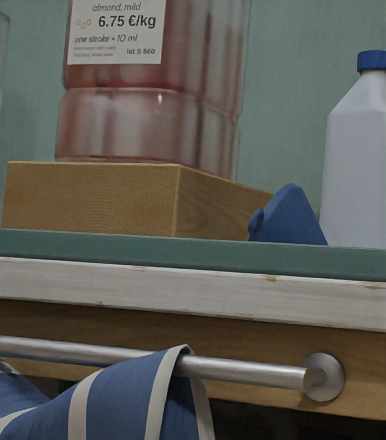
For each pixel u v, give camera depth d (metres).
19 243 0.867
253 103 1.362
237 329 0.780
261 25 1.368
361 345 0.739
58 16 1.505
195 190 1.038
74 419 0.743
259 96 1.359
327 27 1.329
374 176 1.133
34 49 1.517
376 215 1.129
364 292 0.713
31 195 1.083
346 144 1.155
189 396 0.746
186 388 0.747
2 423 0.753
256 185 1.348
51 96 1.496
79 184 1.059
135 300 0.787
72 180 1.063
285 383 0.695
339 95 1.313
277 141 1.342
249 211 1.136
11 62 1.532
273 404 0.763
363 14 1.311
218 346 0.785
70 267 0.814
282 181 1.334
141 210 1.025
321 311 0.725
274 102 1.350
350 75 1.310
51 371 0.845
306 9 1.344
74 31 1.094
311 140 1.323
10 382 0.798
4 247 0.873
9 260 0.839
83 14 1.090
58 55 1.498
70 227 1.058
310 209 1.032
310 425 1.311
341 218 1.149
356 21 1.314
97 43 1.080
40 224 1.075
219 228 1.081
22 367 0.857
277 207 1.003
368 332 0.738
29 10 1.527
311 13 1.340
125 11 1.071
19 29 1.531
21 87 1.520
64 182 1.067
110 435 0.733
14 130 1.517
